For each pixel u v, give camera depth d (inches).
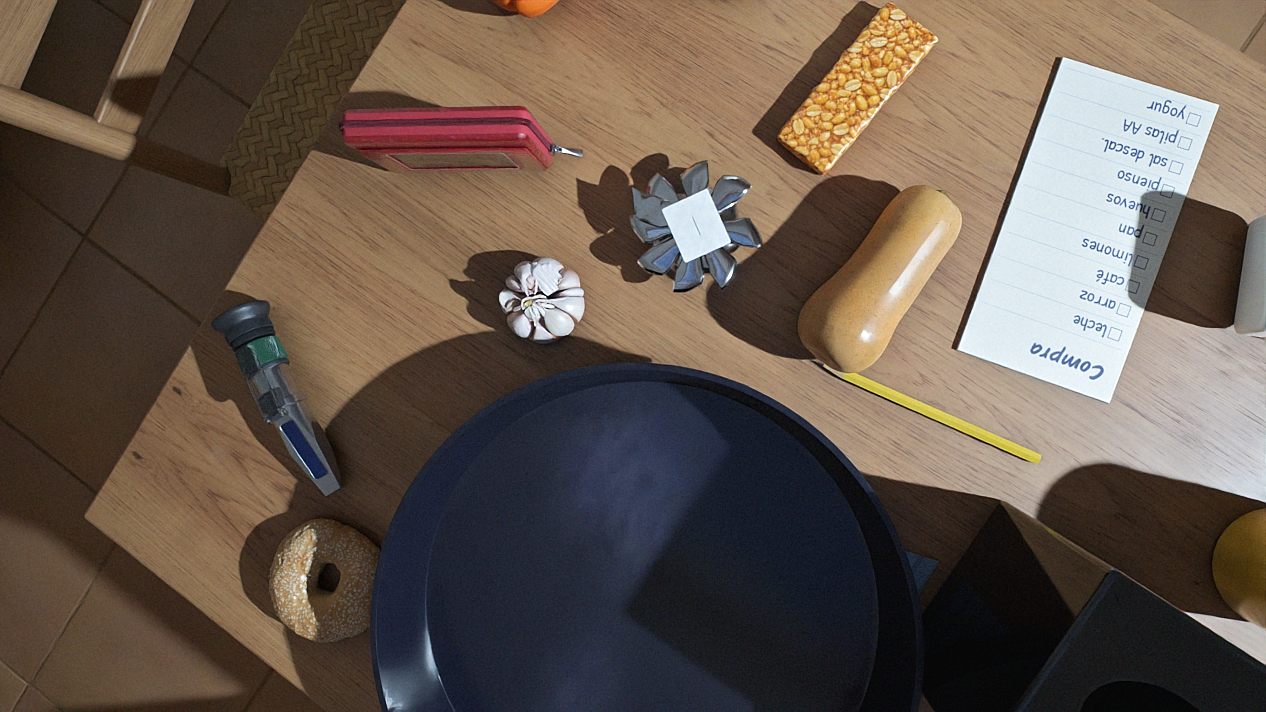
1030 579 15.67
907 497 19.24
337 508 21.02
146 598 54.05
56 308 55.36
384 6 34.06
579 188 20.40
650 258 19.02
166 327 54.27
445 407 20.71
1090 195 18.75
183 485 21.59
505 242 20.61
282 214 21.39
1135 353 18.66
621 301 20.20
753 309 19.79
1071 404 18.82
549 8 19.84
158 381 54.27
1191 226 18.56
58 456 55.11
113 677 54.25
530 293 19.67
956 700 15.48
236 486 21.40
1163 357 18.58
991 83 19.20
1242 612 17.57
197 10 54.50
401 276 20.93
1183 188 18.49
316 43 34.41
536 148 18.55
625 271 20.21
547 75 20.56
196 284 54.06
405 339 20.88
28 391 55.51
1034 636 14.43
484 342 20.62
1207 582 18.35
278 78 34.60
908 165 19.40
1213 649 13.29
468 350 20.67
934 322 19.25
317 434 20.26
